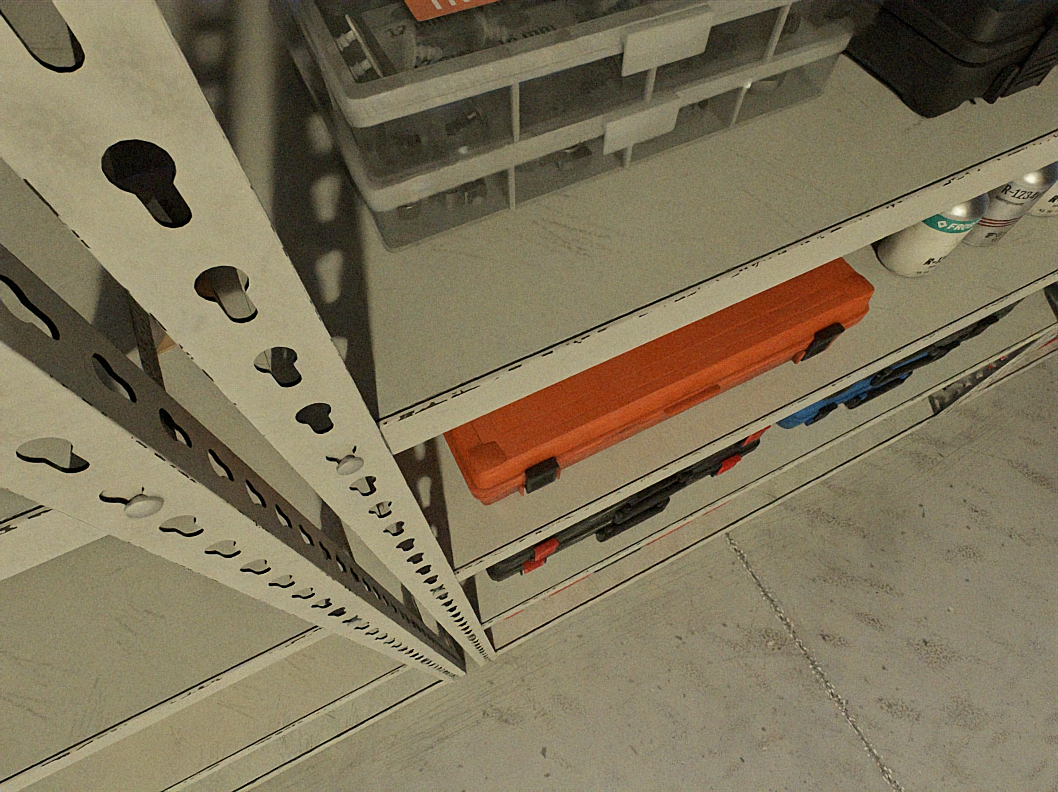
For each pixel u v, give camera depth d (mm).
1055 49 333
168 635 470
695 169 339
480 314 291
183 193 133
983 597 1270
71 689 452
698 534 1265
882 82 375
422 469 577
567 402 515
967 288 679
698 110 338
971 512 1360
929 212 354
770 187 331
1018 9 303
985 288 678
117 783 744
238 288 638
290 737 1090
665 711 1171
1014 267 693
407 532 377
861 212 322
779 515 1360
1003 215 662
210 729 771
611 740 1148
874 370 651
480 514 555
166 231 139
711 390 552
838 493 1384
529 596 848
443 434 544
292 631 471
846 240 331
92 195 125
